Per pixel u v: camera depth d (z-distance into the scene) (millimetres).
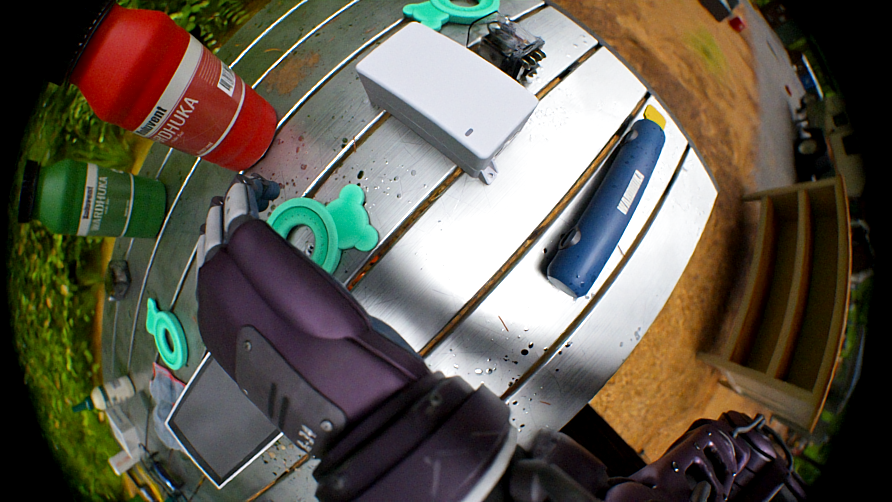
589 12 886
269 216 179
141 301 186
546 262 179
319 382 54
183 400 119
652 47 886
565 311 180
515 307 180
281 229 169
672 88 893
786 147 879
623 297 180
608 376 181
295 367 54
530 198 178
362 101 177
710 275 917
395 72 137
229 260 61
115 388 143
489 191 178
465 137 138
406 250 179
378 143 178
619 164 153
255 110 142
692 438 75
